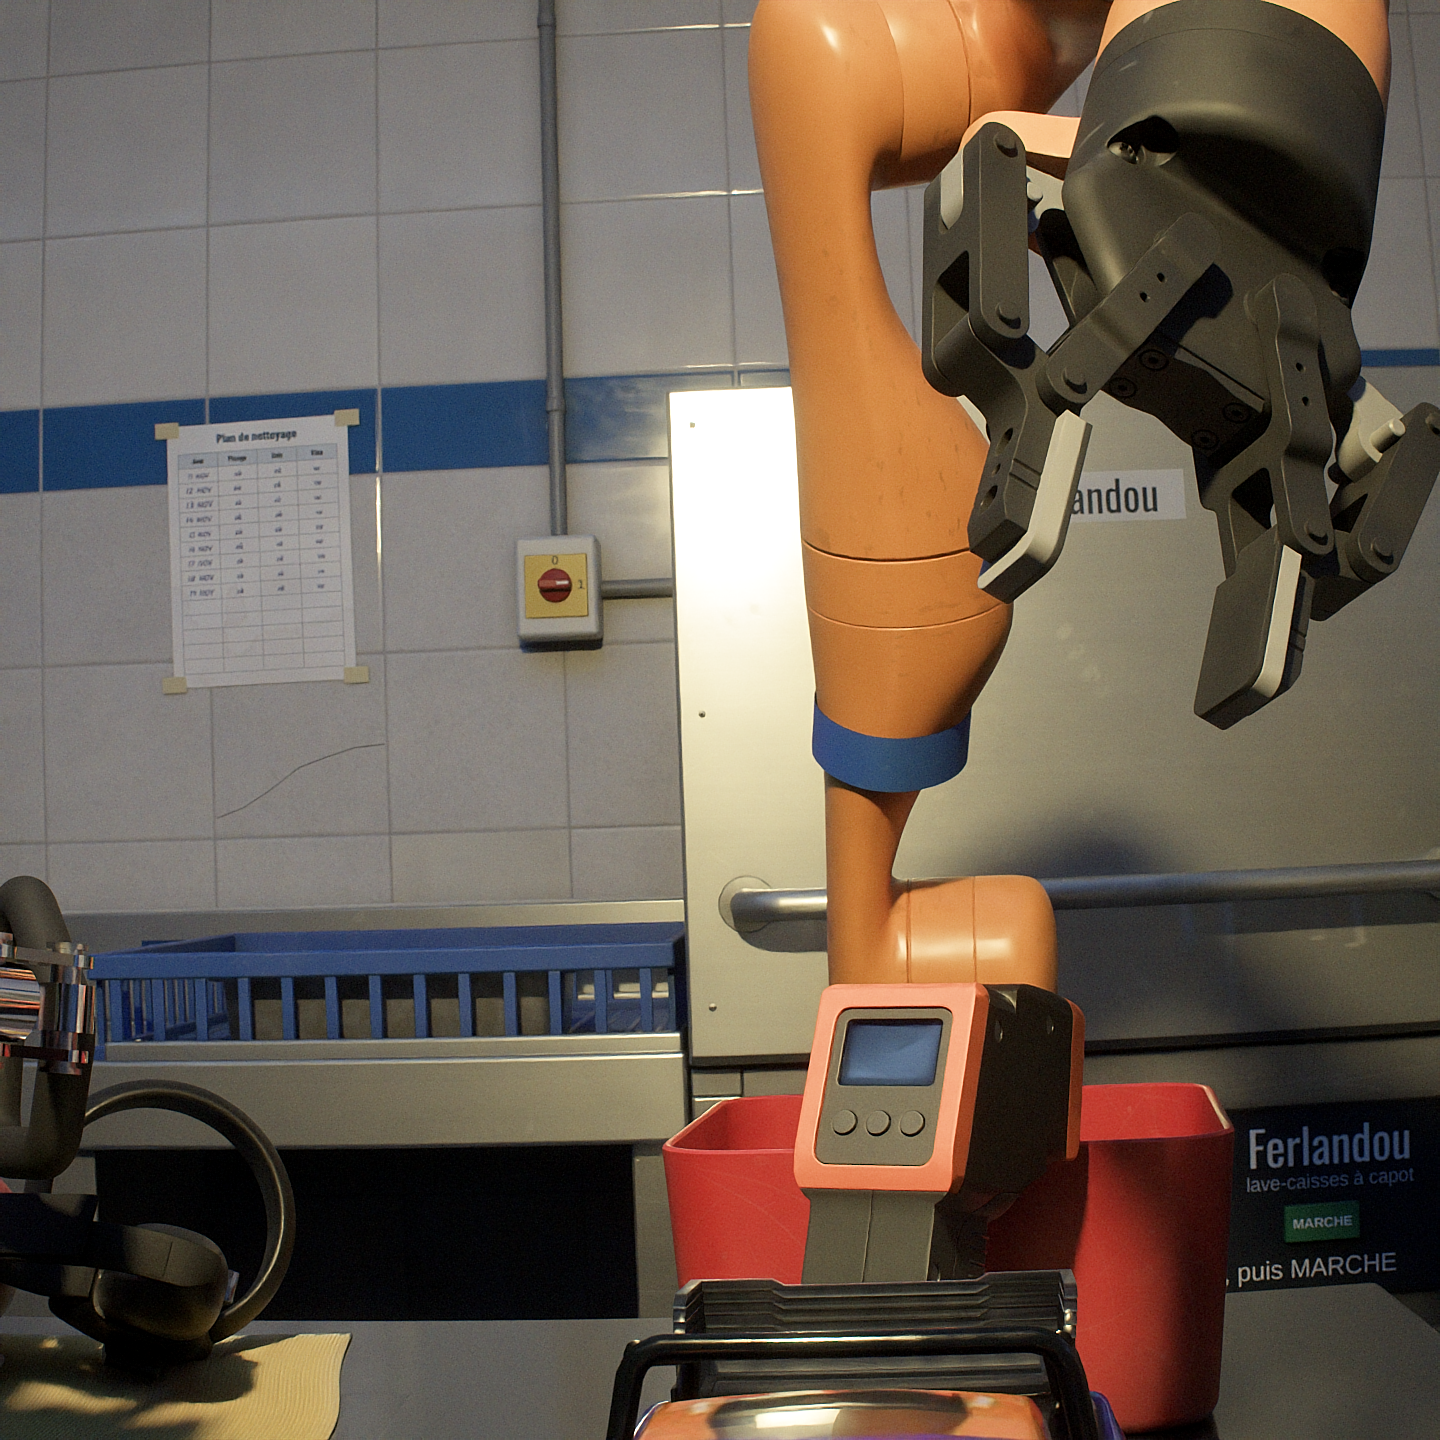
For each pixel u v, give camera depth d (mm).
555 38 2663
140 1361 773
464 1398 748
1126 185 523
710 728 1869
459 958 1942
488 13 2669
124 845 2617
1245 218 535
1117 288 496
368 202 2659
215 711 2624
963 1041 578
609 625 2611
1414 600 1851
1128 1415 660
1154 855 1846
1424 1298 1827
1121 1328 660
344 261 2655
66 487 2651
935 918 1086
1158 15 550
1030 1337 369
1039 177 520
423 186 2657
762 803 1862
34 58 2692
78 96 2685
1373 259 2603
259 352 2652
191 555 2636
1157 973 1839
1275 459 506
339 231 2658
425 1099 1884
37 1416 716
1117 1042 1835
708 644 1873
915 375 974
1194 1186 660
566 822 2597
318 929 2586
